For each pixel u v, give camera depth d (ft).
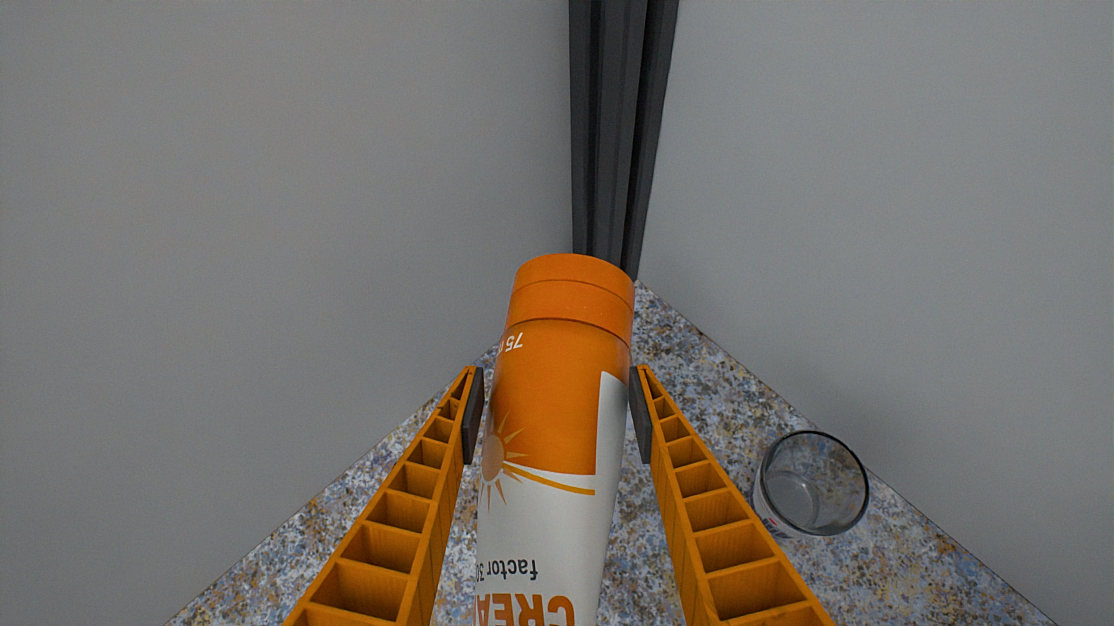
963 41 0.558
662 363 1.247
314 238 0.729
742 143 0.847
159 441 0.762
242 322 0.734
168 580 0.977
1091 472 0.759
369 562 0.392
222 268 0.662
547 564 0.480
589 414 0.543
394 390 1.102
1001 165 0.604
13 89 0.432
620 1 0.702
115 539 0.822
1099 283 0.605
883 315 0.855
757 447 1.162
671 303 1.292
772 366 1.155
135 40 0.467
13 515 0.674
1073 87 0.518
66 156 0.484
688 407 1.203
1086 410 0.708
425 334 1.053
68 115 0.467
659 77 0.850
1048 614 1.007
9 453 0.620
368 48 0.616
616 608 1.044
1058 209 0.590
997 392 0.791
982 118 0.589
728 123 0.842
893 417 0.983
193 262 0.631
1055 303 0.654
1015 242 0.644
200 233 0.615
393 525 0.420
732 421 1.187
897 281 0.798
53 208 0.502
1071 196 0.574
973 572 1.050
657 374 1.236
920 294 0.783
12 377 0.570
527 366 0.566
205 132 0.552
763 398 1.206
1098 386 0.678
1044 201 0.595
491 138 0.842
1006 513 0.926
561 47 0.824
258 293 0.722
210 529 0.969
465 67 0.725
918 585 1.044
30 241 0.505
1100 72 0.497
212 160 0.574
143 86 0.491
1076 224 0.586
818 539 1.083
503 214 0.985
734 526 0.378
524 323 0.593
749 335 1.146
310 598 0.327
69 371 0.609
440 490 0.413
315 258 0.752
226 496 0.942
